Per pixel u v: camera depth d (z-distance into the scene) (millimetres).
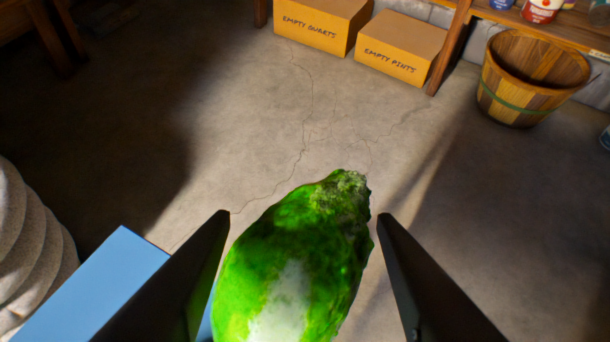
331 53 1791
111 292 254
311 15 1704
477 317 97
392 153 1439
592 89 1573
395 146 1460
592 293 1130
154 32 1864
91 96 1584
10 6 1298
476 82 1699
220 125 1502
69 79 1645
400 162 1414
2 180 791
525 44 1570
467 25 1605
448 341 89
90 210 1259
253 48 1805
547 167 1417
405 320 112
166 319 96
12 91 1592
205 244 131
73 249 1029
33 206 877
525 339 1047
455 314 98
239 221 1249
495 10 1312
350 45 1780
